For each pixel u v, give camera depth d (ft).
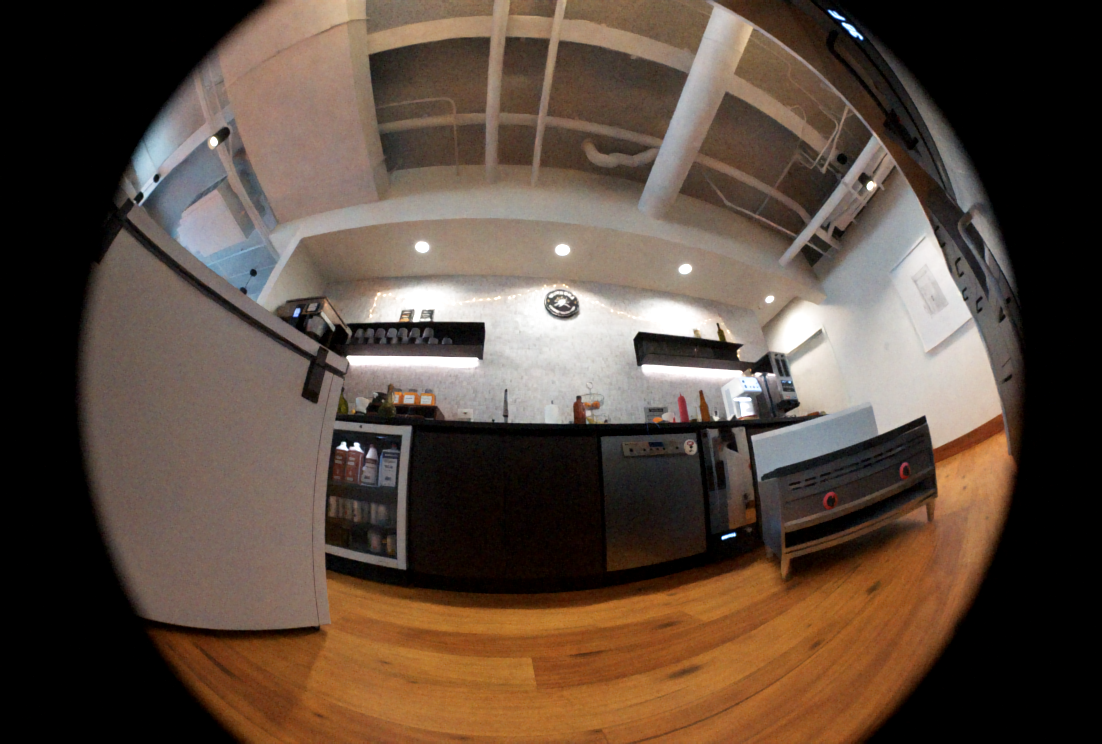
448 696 1.118
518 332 8.086
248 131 2.709
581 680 1.443
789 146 5.796
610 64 4.755
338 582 2.953
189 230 3.774
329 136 4.305
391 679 1.149
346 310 7.681
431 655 1.683
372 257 7.455
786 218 8.961
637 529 4.405
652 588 3.727
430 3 2.347
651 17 3.015
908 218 3.390
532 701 1.170
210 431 1.079
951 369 2.711
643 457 4.925
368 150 5.217
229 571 0.877
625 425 5.051
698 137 5.026
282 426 1.770
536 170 7.136
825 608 1.304
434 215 6.671
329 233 6.206
